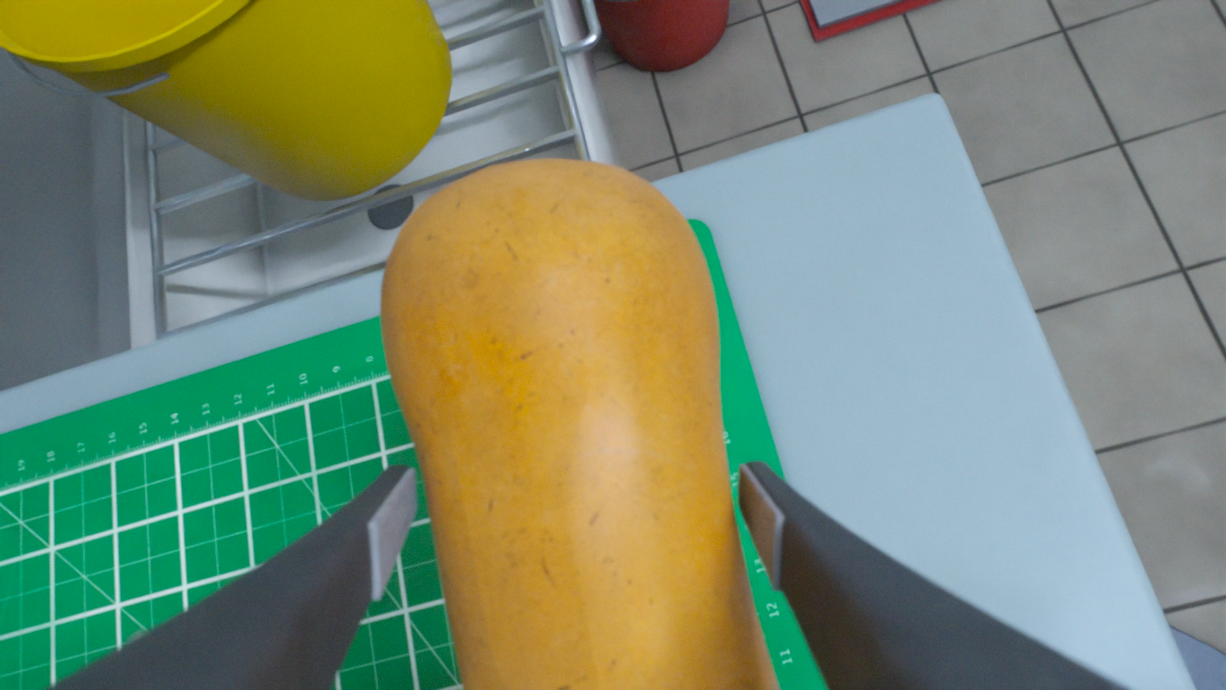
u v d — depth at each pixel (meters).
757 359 0.257
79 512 0.290
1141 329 1.089
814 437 0.246
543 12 0.753
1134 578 0.219
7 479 0.300
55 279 0.696
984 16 1.259
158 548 0.279
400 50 0.639
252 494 0.278
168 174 0.882
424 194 1.002
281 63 0.549
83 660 0.274
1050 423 0.234
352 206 0.737
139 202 0.822
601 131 0.834
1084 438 0.231
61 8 0.616
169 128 0.604
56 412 0.307
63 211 0.727
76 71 0.504
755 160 0.275
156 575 0.277
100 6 0.651
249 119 0.585
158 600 0.274
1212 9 1.187
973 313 0.247
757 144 1.280
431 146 1.019
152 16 0.696
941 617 0.082
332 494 0.271
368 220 1.009
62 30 0.608
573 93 0.725
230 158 0.652
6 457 0.303
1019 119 1.203
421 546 0.260
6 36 0.528
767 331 0.258
